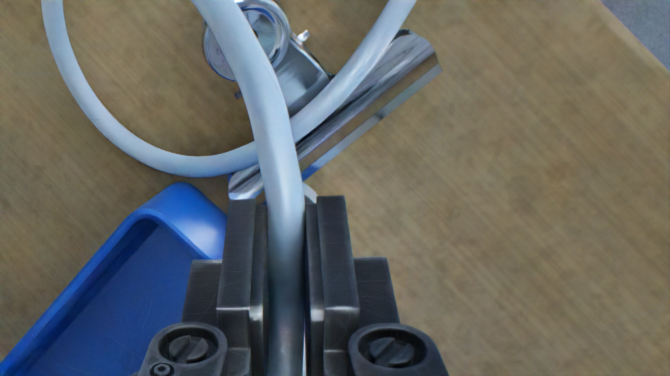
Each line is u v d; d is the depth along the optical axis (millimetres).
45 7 253
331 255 128
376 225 261
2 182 301
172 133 275
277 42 229
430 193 253
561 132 237
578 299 248
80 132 286
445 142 248
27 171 297
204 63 265
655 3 939
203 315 134
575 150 237
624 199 236
